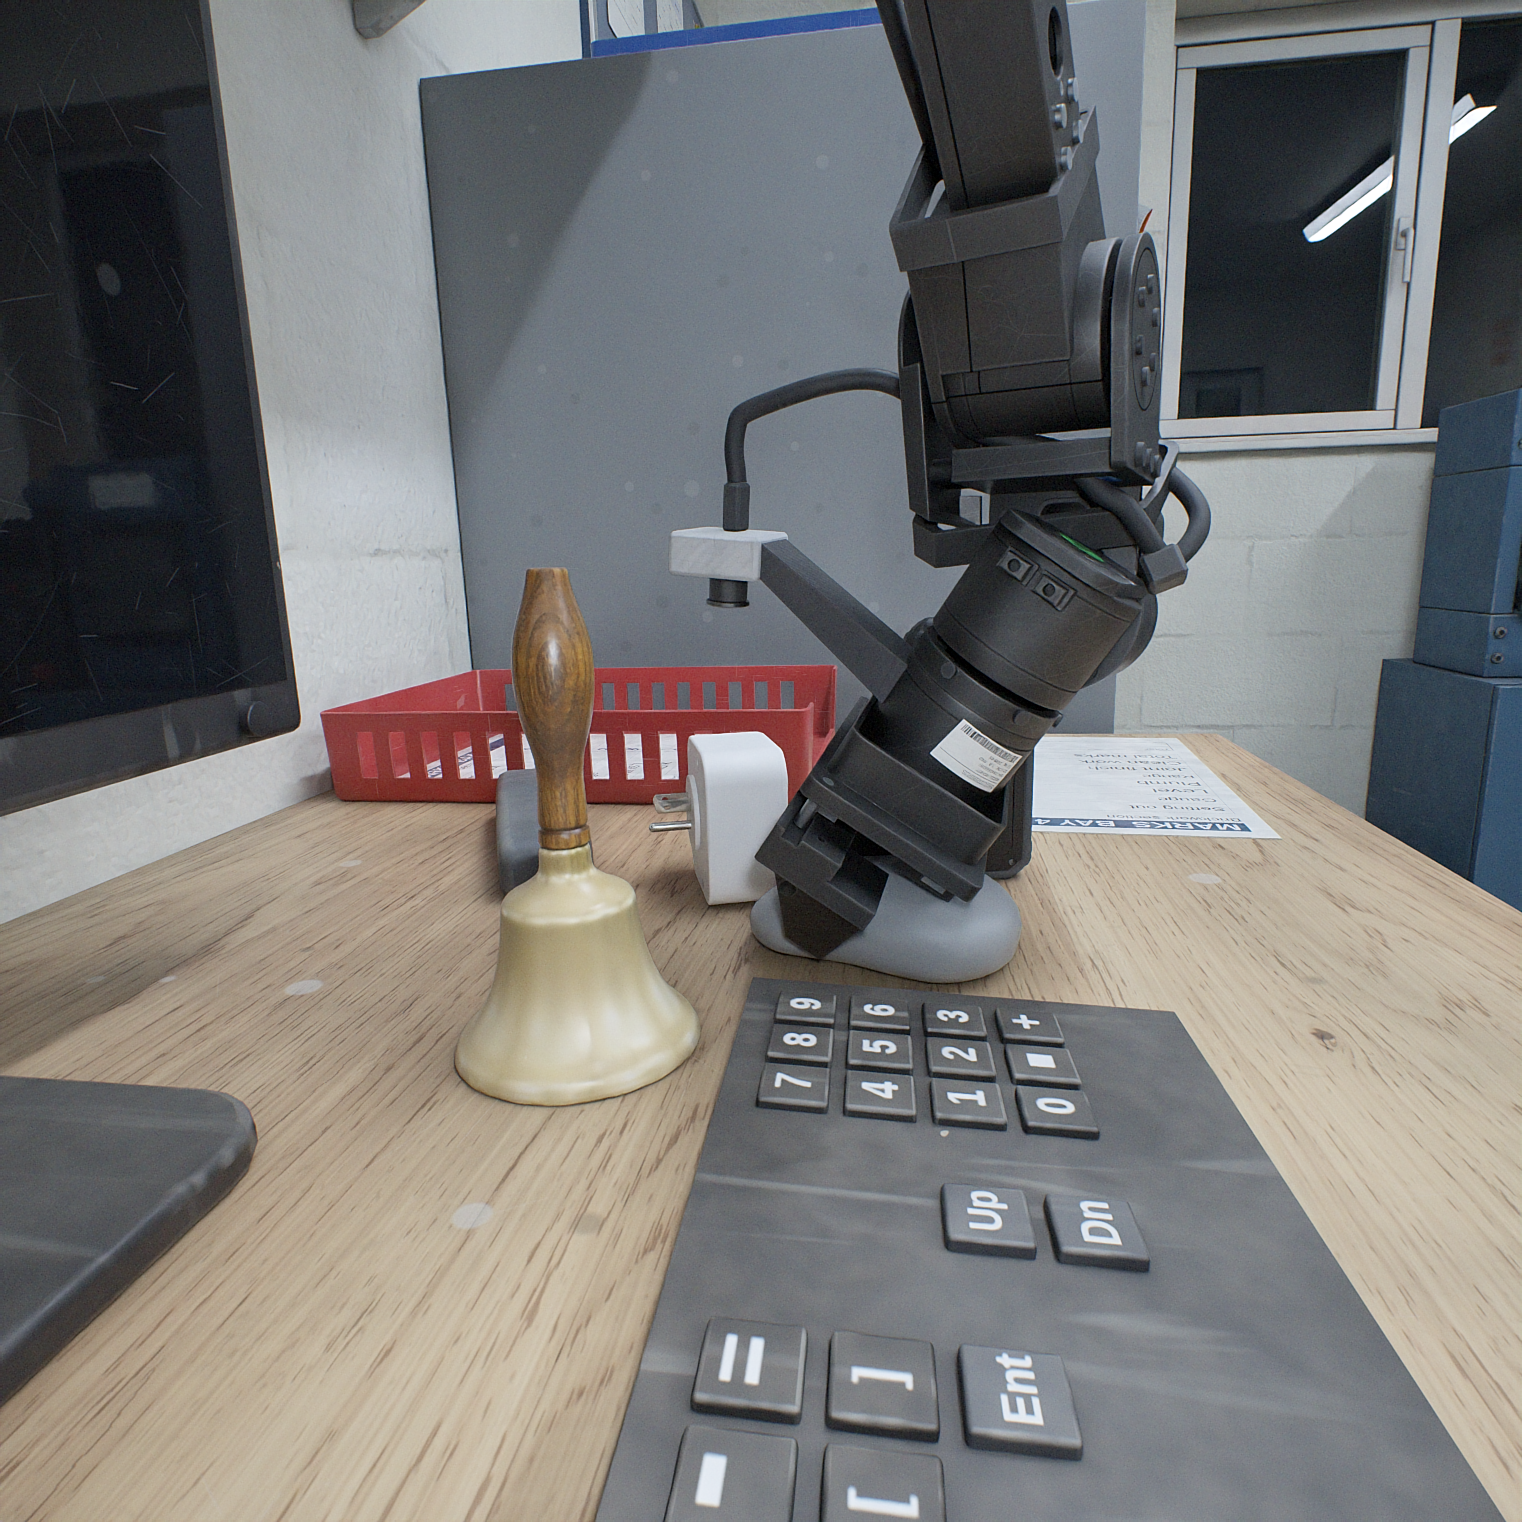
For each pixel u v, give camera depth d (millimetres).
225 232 354
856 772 329
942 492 361
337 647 735
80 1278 205
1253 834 534
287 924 445
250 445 369
